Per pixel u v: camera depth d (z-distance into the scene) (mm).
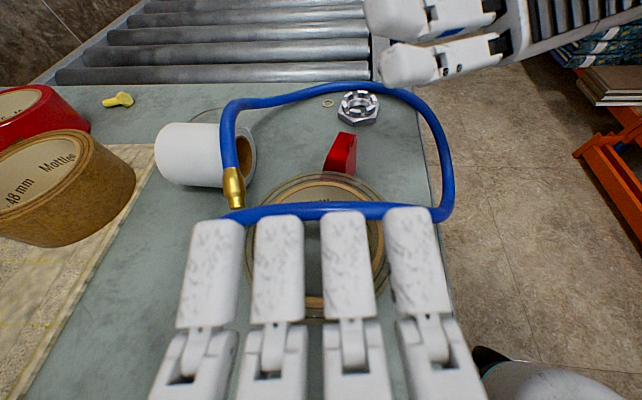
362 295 59
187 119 296
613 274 832
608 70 1028
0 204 194
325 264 63
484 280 851
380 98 292
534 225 951
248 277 181
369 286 60
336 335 57
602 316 766
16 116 233
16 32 448
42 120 246
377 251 136
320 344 154
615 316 764
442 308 57
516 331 760
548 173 1084
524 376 437
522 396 407
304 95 292
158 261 194
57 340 166
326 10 464
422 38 105
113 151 266
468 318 789
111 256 199
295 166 240
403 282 60
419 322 58
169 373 52
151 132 286
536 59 1592
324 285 62
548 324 764
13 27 444
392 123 265
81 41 554
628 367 693
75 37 542
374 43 383
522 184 1061
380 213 132
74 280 185
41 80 391
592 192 1015
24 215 166
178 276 185
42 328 167
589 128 1218
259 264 63
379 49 370
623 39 1072
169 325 166
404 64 81
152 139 279
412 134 254
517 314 786
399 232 65
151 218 217
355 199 164
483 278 855
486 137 1233
